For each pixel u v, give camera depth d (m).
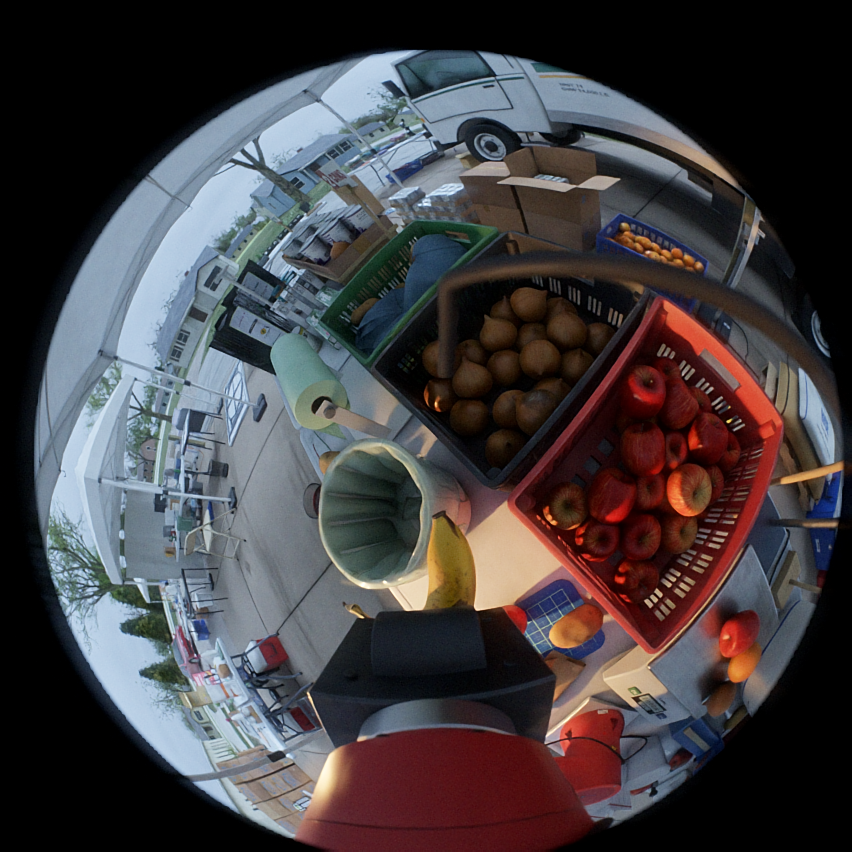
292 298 0.743
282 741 0.743
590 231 0.851
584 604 0.330
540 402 0.318
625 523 0.300
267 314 0.802
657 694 0.169
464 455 0.312
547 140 1.332
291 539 1.823
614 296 0.298
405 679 0.076
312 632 1.592
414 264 0.497
